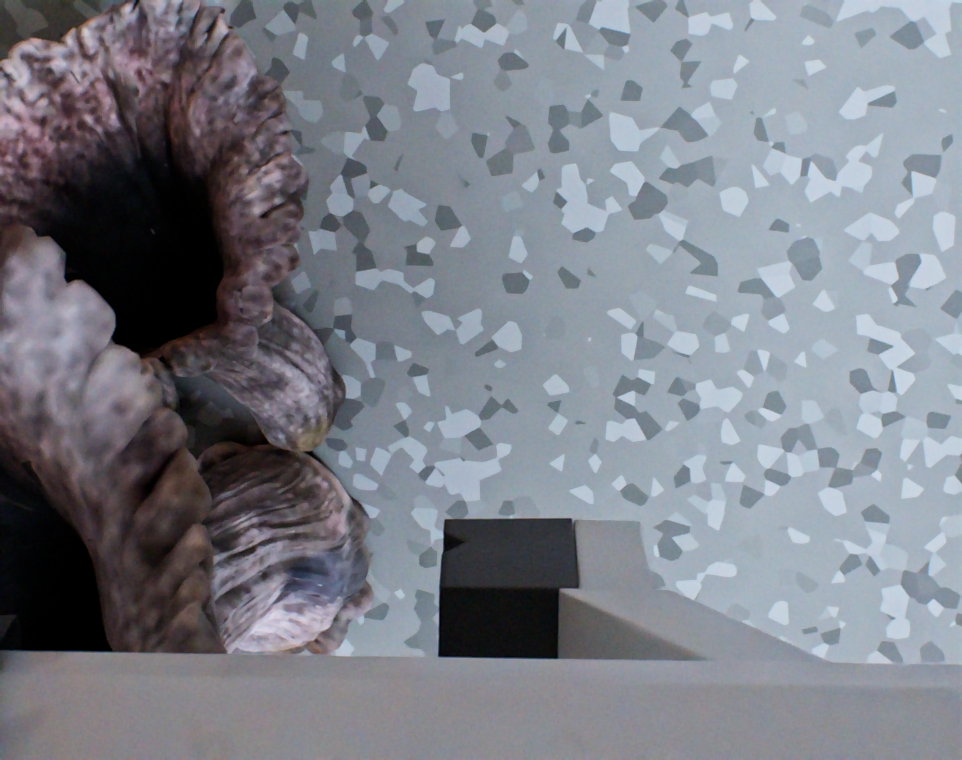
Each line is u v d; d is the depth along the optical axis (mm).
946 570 200
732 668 102
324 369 201
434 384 206
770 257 192
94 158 174
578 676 100
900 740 93
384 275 203
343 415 210
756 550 205
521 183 196
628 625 129
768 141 188
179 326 189
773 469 201
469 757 91
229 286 164
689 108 189
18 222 170
